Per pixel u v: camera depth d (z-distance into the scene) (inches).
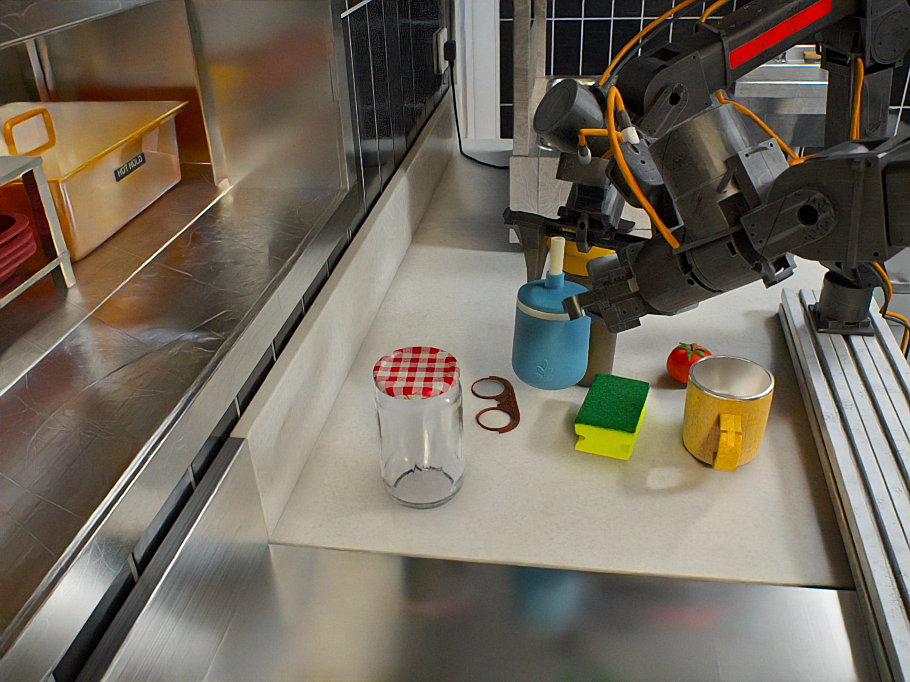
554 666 26.09
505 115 120.16
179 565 24.02
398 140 55.20
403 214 53.62
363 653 26.77
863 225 17.75
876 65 34.85
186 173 44.93
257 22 38.11
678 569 29.51
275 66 39.04
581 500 32.93
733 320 45.45
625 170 22.14
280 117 40.29
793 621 27.28
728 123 20.41
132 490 21.96
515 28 47.26
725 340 43.58
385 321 46.72
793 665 25.78
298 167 41.49
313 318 36.50
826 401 35.62
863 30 32.21
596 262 24.76
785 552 30.04
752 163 19.97
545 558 30.22
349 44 42.47
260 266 33.72
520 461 35.24
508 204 62.43
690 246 21.33
